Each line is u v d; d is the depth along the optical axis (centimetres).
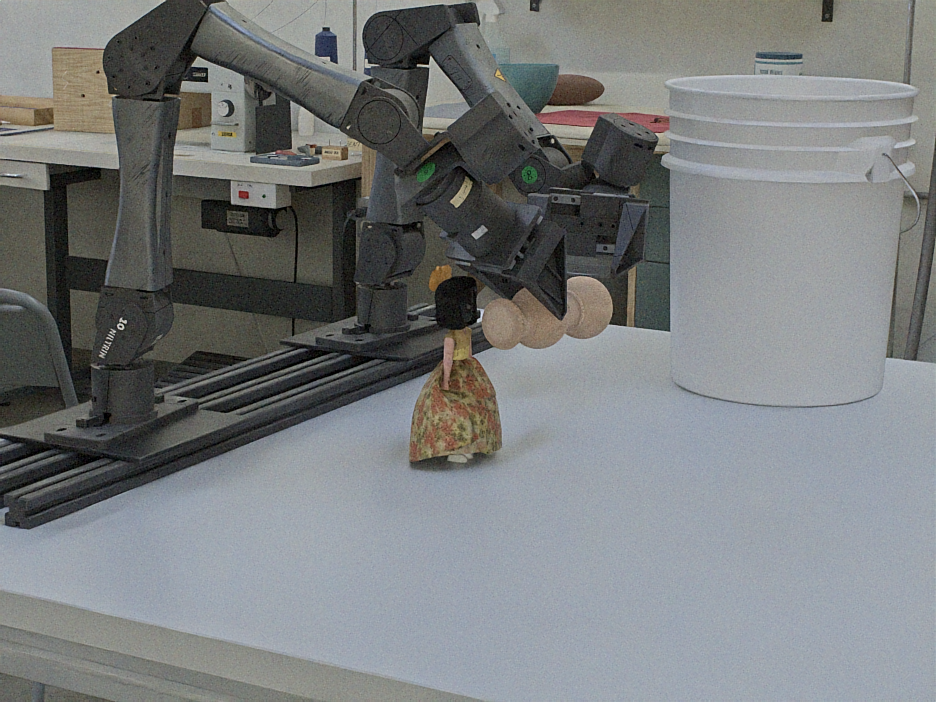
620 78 518.2
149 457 190.2
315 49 525.5
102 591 162.0
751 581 166.6
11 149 525.5
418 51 235.6
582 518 183.7
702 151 224.7
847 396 228.5
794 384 226.2
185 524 180.2
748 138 220.3
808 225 221.2
